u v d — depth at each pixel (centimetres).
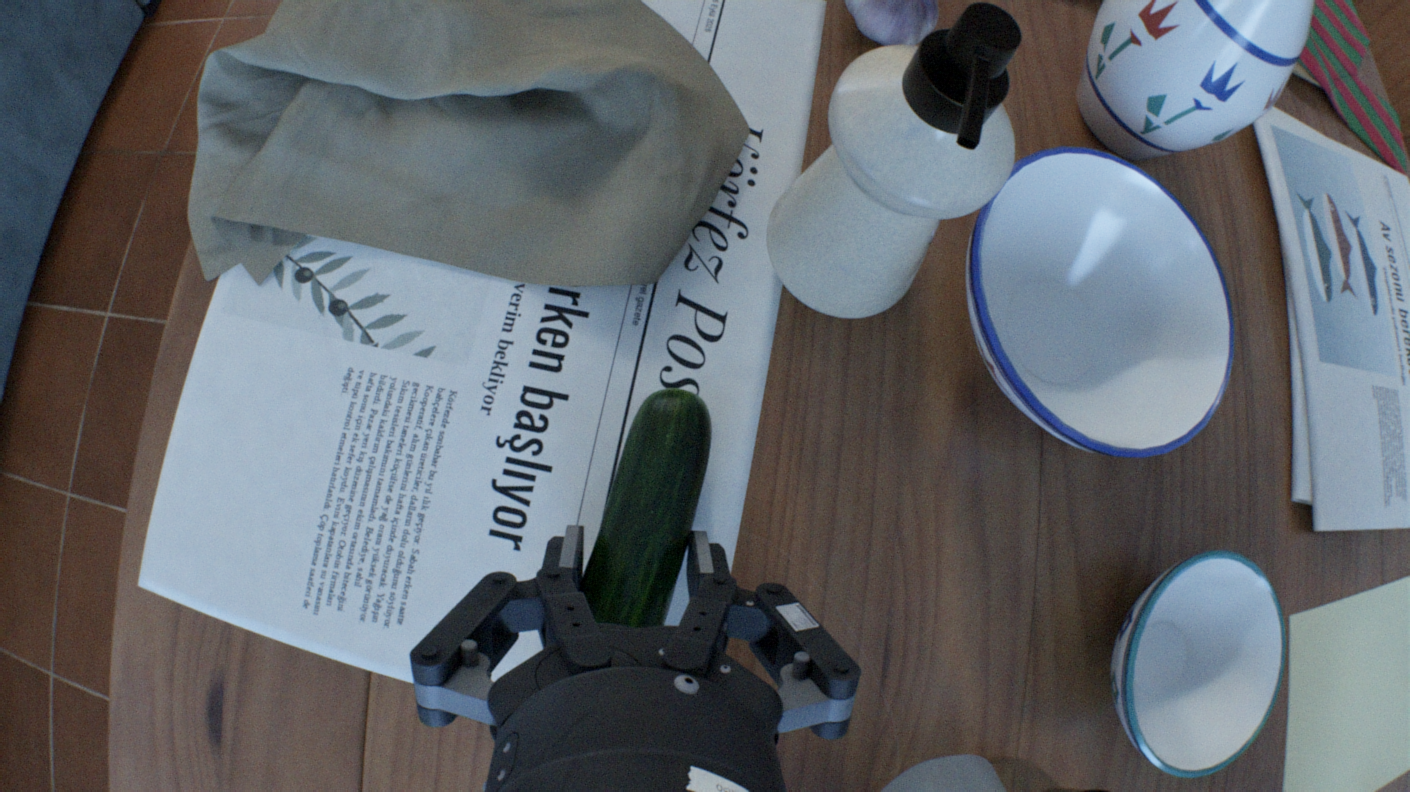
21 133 87.8
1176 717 29.7
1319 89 43.7
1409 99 115.5
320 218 33.1
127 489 98.0
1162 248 32.6
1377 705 31.9
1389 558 34.5
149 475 29.8
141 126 113.2
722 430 32.8
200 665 28.0
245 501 30.1
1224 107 28.9
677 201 33.1
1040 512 33.2
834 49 38.5
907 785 12.6
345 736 28.1
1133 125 34.4
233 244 32.7
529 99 35.6
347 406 31.6
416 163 34.5
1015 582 32.3
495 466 31.6
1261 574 28.4
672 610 30.8
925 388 34.2
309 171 33.4
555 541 28.4
